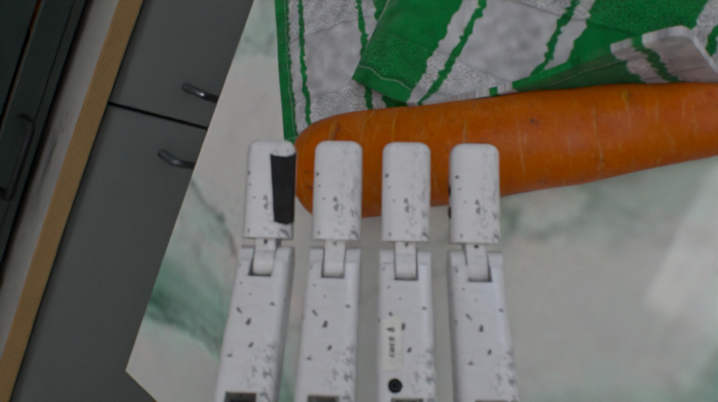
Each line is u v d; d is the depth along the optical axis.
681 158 0.203
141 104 0.559
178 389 0.366
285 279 0.133
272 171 0.139
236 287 0.131
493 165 0.138
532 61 0.256
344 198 0.138
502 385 0.116
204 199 0.367
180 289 0.372
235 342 0.122
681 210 0.223
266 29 0.350
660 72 0.203
